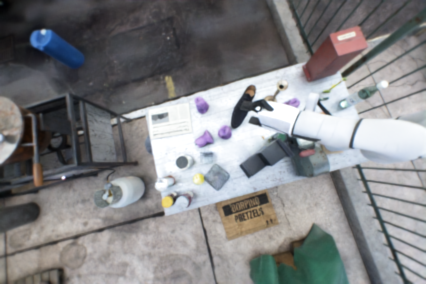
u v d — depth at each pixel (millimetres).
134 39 1927
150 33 1925
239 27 1848
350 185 1391
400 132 225
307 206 1511
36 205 1690
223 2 1914
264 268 1172
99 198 1260
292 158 815
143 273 1530
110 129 1432
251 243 1499
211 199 833
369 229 1330
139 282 1521
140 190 1500
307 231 1479
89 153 1133
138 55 1892
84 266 1580
